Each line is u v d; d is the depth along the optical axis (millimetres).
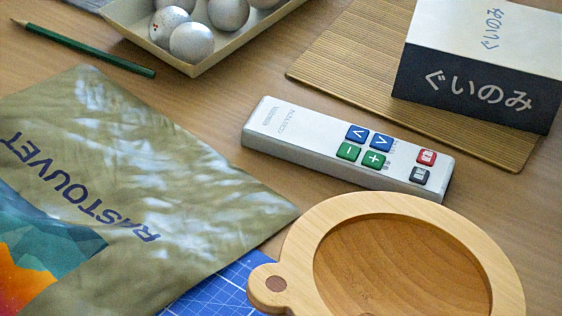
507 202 833
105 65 905
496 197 836
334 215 706
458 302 690
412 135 885
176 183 792
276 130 833
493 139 890
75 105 840
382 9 1032
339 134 840
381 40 988
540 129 898
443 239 717
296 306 637
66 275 688
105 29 948
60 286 681
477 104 898
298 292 646
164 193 780
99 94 862
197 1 997
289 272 658
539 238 805
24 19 943
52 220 728
